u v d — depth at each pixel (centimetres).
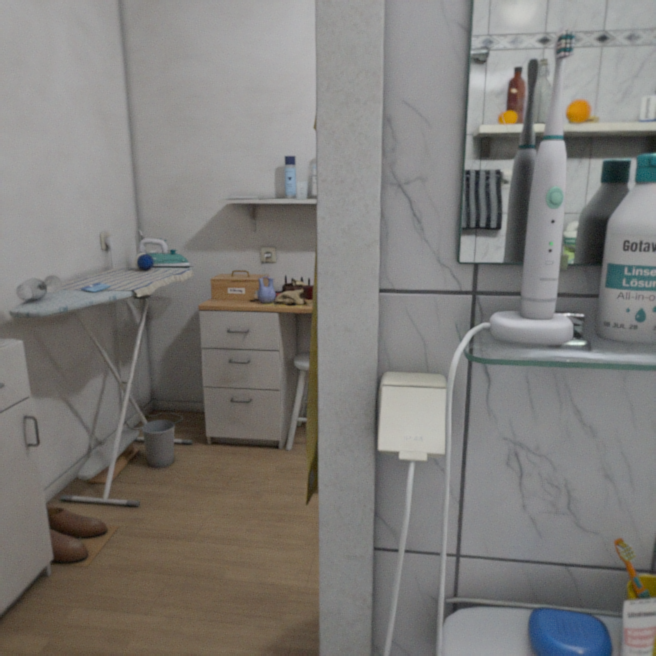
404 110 53.4
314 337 127.6
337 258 56.1
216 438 299.4
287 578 195.6
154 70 296.7
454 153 53.7
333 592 65.6
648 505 59.5
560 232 47.4
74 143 256.1
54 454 248.8
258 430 289.5
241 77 291.5
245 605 183.0
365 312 57.0
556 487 60.4
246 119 296.3
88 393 274.2
